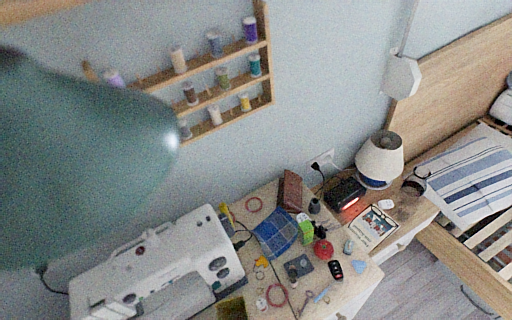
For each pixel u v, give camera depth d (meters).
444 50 1.107
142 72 0.607
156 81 0.600
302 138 1.063
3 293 0.817
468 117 1.734
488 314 1.317
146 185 0.289
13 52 0.252
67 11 0.479
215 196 1.024
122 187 0.277
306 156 1.160
